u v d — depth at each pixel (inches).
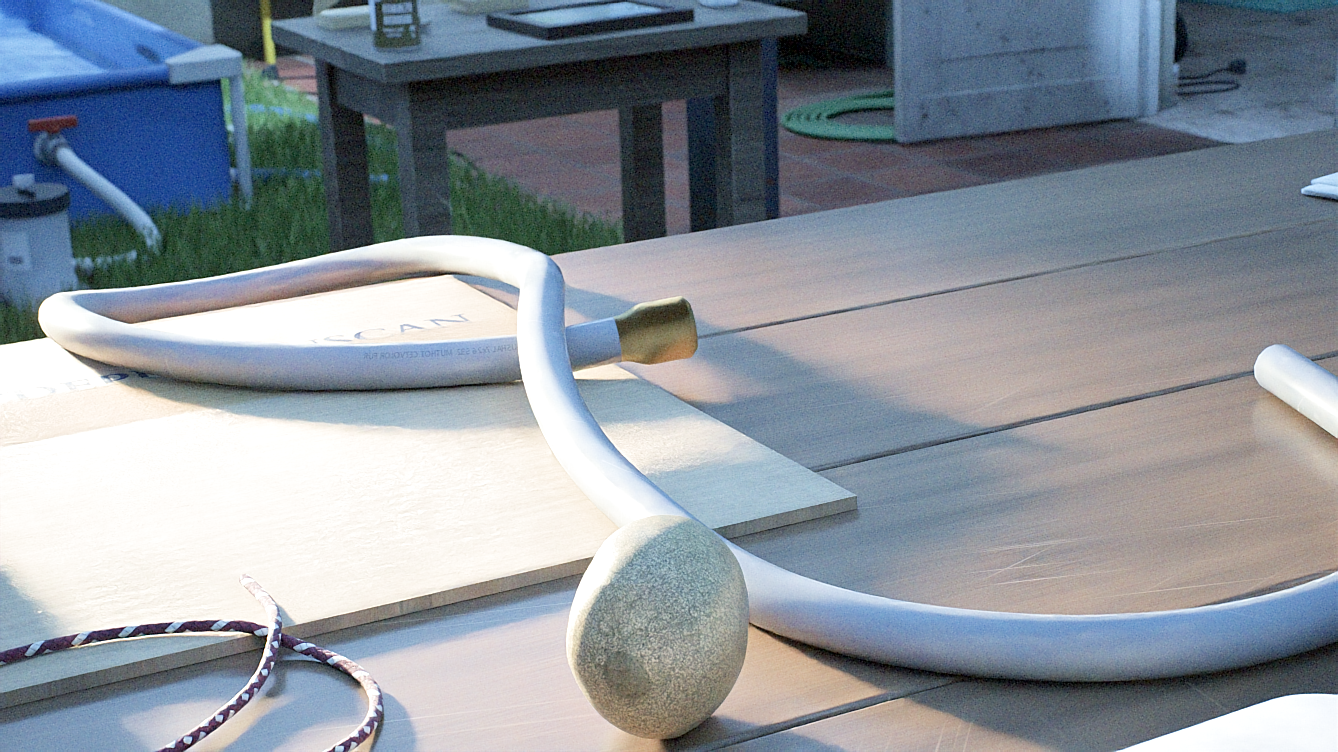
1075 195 39.45
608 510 24.13
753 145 108.62
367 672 21.27
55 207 143.83
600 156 187.97
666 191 174.52
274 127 195.38
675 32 103.34
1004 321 32.14
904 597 22.81
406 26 99.47
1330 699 19.30
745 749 19.74
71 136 166.13
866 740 19.82
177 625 22.09
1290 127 189.34
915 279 34.49
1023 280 34.21
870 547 24.13
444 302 33.56
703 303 33.61
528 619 22.62
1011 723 20.04
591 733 20.14
